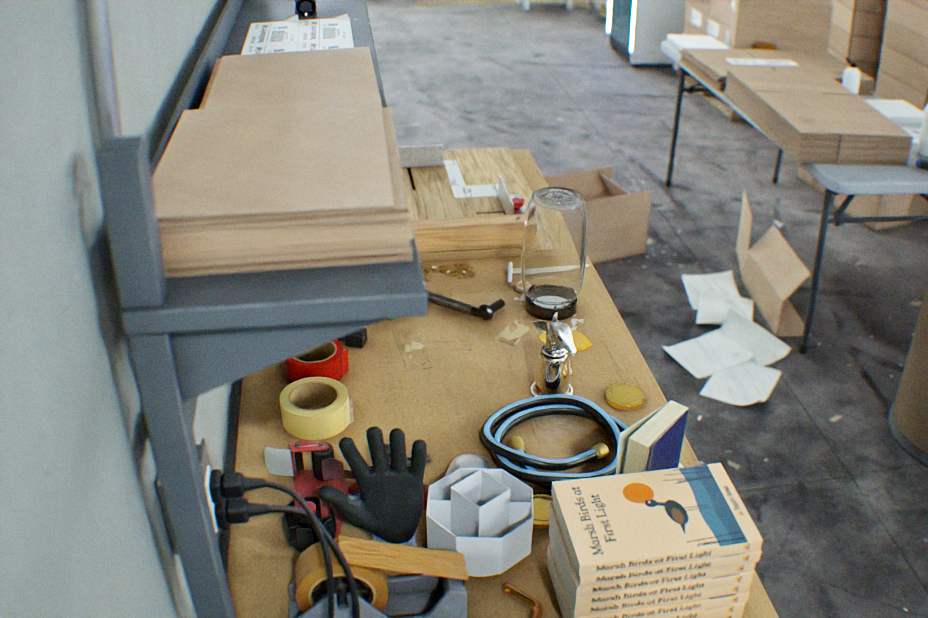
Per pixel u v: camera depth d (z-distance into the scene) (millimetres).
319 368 1600
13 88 554
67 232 682
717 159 5083
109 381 786
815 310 3653
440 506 1251
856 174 2979
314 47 1471
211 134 956
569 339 1541
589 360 1707
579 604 1093
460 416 1557
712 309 3642
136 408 884
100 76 736
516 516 1257
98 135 786
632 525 1115
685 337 3470
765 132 3291
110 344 800
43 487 577
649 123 5578
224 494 975
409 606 1172
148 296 750
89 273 743
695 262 3999
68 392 659
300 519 1293
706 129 5518
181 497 860
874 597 2312
